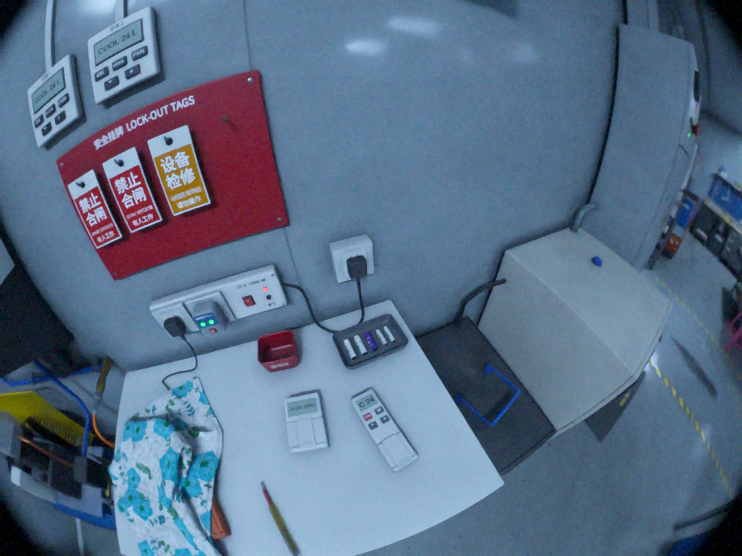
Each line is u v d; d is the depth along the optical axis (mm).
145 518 194
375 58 326
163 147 266
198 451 342
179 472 278
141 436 303
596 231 812
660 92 317
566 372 563
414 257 630
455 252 679
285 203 429
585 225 861
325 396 460
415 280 684
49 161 170
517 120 486
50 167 177
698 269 1679
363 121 390
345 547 238
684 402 689
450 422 403
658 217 511
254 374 497
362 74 338
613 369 406
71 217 247
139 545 140
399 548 649
